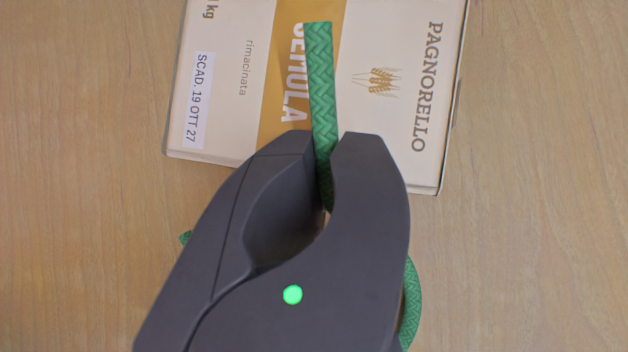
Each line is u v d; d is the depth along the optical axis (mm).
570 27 239
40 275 296
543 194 239
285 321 85
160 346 84
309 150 147
